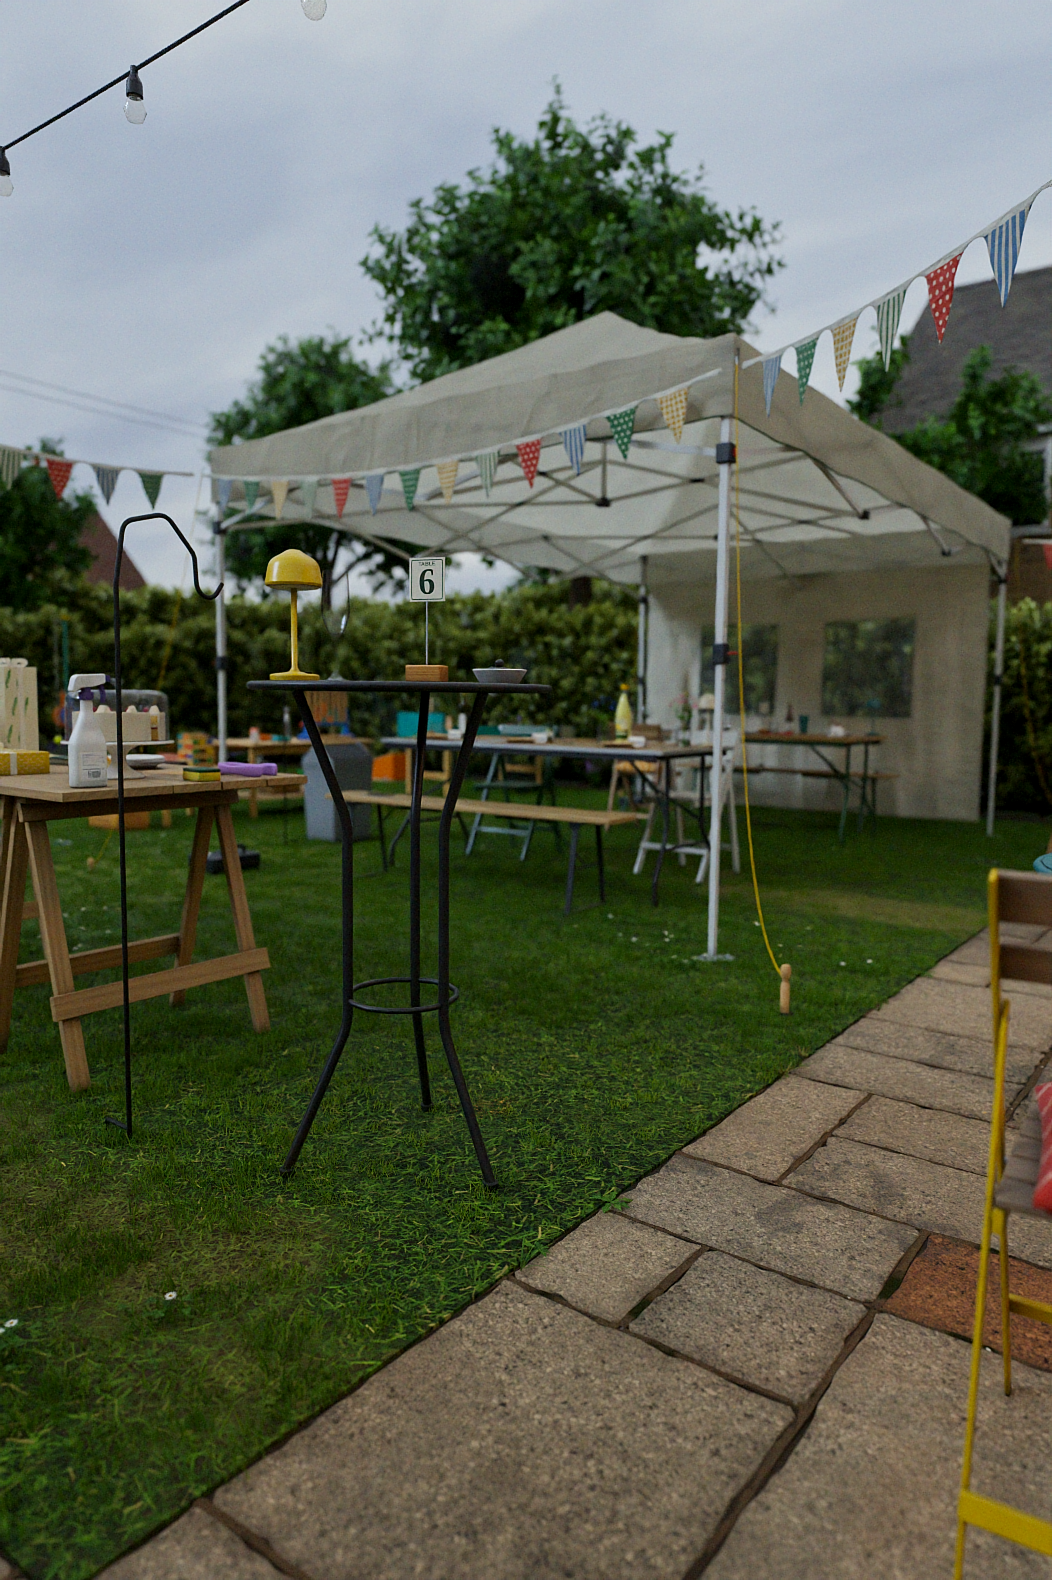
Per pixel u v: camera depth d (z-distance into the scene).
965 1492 1.045
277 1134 2.231
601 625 11.365
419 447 4.547
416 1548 1.162
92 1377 1.442
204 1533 1.179
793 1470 1.286
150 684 13.060
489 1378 1.454
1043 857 1.689
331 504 6.138
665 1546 1.169
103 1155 2.136
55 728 12.098
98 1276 1.692
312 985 3.362
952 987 3.487
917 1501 1.238
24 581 13.970
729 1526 1.203
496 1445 1.324
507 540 7.518
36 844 2.505
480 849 6.353
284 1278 1.676
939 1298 1.663
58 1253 1.742
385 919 4.422
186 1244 1.794
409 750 10.061
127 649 12.864
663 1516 1.212
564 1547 1.166
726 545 3.709
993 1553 1.164
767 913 4.657
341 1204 1.936
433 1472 1.276
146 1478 1.257
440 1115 2.361
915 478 5.406
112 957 2.932
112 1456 1.293
